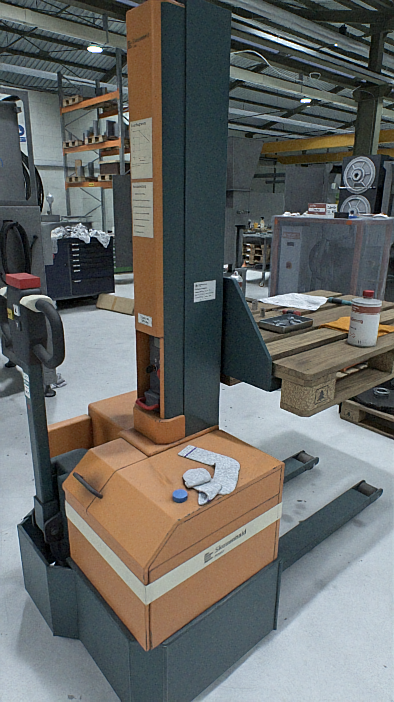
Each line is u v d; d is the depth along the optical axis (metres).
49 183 11.973
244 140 6.092
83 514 1.352
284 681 1.468
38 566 1.556
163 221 1.278
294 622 1.675
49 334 3.410
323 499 2.373
